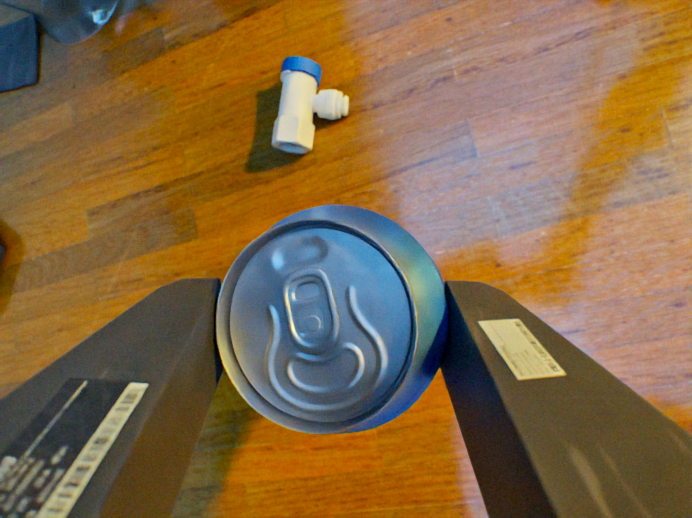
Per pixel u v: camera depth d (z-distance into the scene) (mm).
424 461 199
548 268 188
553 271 187
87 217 265
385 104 213
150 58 256
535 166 191
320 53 224
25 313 276
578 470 57
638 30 181
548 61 191
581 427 63
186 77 248
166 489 69
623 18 183
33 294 275
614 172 182
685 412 170
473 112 200
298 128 203
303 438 216
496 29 199
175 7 253
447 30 205
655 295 175
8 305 281
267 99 232
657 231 176
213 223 238
